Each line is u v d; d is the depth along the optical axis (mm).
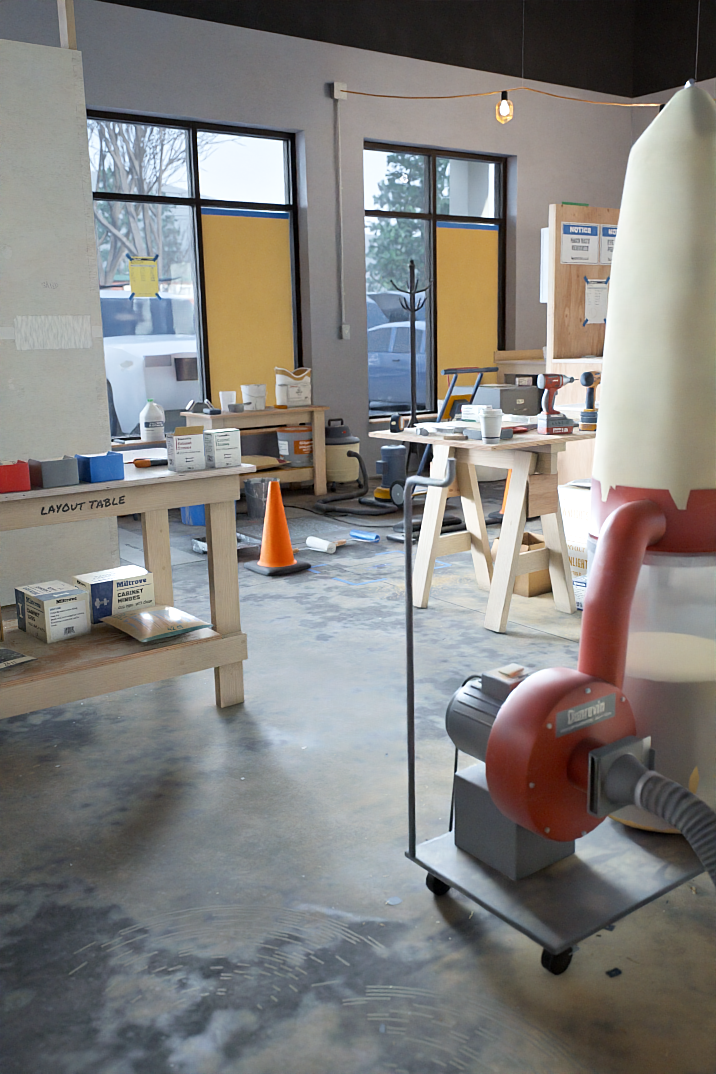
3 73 4121
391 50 7714
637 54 9303
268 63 7108
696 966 1870
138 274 6960
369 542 5684
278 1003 1794
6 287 4261
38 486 2728
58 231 4355
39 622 3095
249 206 7345
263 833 2405
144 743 2953
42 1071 1641
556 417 3939
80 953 1953
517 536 3900
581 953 1917
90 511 2808
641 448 1982
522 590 4469
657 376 1944
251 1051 1676
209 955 1938
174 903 2118
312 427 7274
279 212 7550
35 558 4522
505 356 8891
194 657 3085
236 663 3226
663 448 1956
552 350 6242
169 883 2195
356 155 7673
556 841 1905
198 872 2238
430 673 3496
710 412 1933
